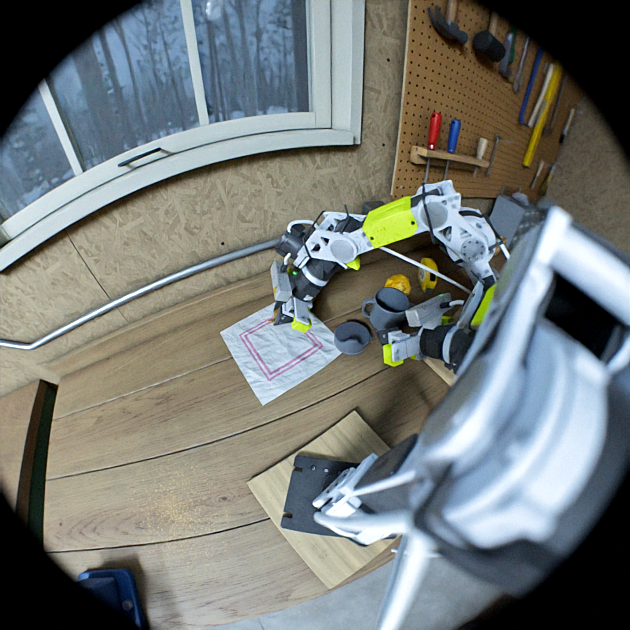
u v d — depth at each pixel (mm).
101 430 327
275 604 158
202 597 153
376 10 171
